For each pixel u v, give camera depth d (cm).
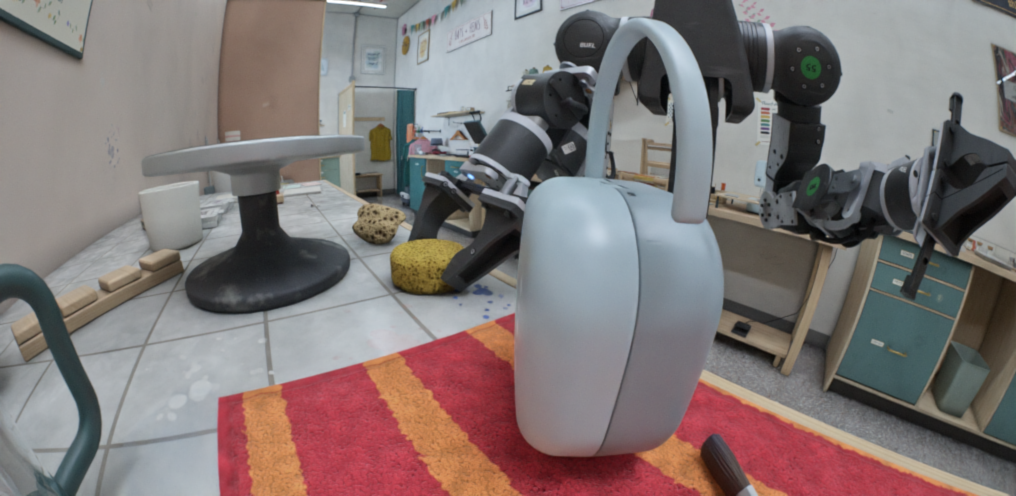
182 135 92.9
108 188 37.7
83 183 27.9
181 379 12.2
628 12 218.9
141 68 47.5
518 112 31.4
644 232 7.5
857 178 18.8
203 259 29.4
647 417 7.8
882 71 85.7
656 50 34.5
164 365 12.6
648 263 7.2
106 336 12.7
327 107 544.0
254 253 23.8
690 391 7.7
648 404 7.7
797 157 32.2
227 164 15.7
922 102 67.7
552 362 7.7
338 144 21.9
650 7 202.7
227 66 161.2
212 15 114.9
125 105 42.3
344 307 22.7
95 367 9.7
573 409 7.9
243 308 19.7
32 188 13.7
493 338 19.2
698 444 10.7
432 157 399.4
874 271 86.4
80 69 21.2
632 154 247.5
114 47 31.2
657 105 37.0
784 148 33.4
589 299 7.1
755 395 13.3
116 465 5.6
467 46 399.4
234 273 21.6
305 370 15.4
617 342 7.2
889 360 76.4
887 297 80.2
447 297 25.3
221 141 173.8
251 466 8.5
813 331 146.7
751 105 29.9
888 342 78.1
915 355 63.7
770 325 172.8
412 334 20.0
